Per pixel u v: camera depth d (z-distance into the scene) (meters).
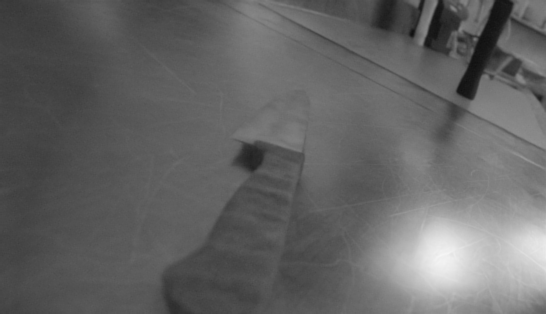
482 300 0.158
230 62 0.274
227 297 0.086
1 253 0.088
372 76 0.461
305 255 0.134
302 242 0.139
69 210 0.106
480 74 0.624
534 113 0.982
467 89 0.639
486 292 0.165
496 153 0.401
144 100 0.175
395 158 0.256
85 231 0.103
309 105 0.246
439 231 0.194
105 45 0.206
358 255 0.147
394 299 0.135
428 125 0.375
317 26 0.601
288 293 0.116
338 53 0.491
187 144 0.160
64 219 0.103
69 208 0.107
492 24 0.573
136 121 0.158
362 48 0.613
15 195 0.103
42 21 0.197
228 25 0.362
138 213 0.116
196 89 0.210
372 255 0.151
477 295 0.160
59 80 0.158
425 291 0.146
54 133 0.130
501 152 0.416
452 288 0.156
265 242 0.107
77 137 0.133
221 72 0.249
